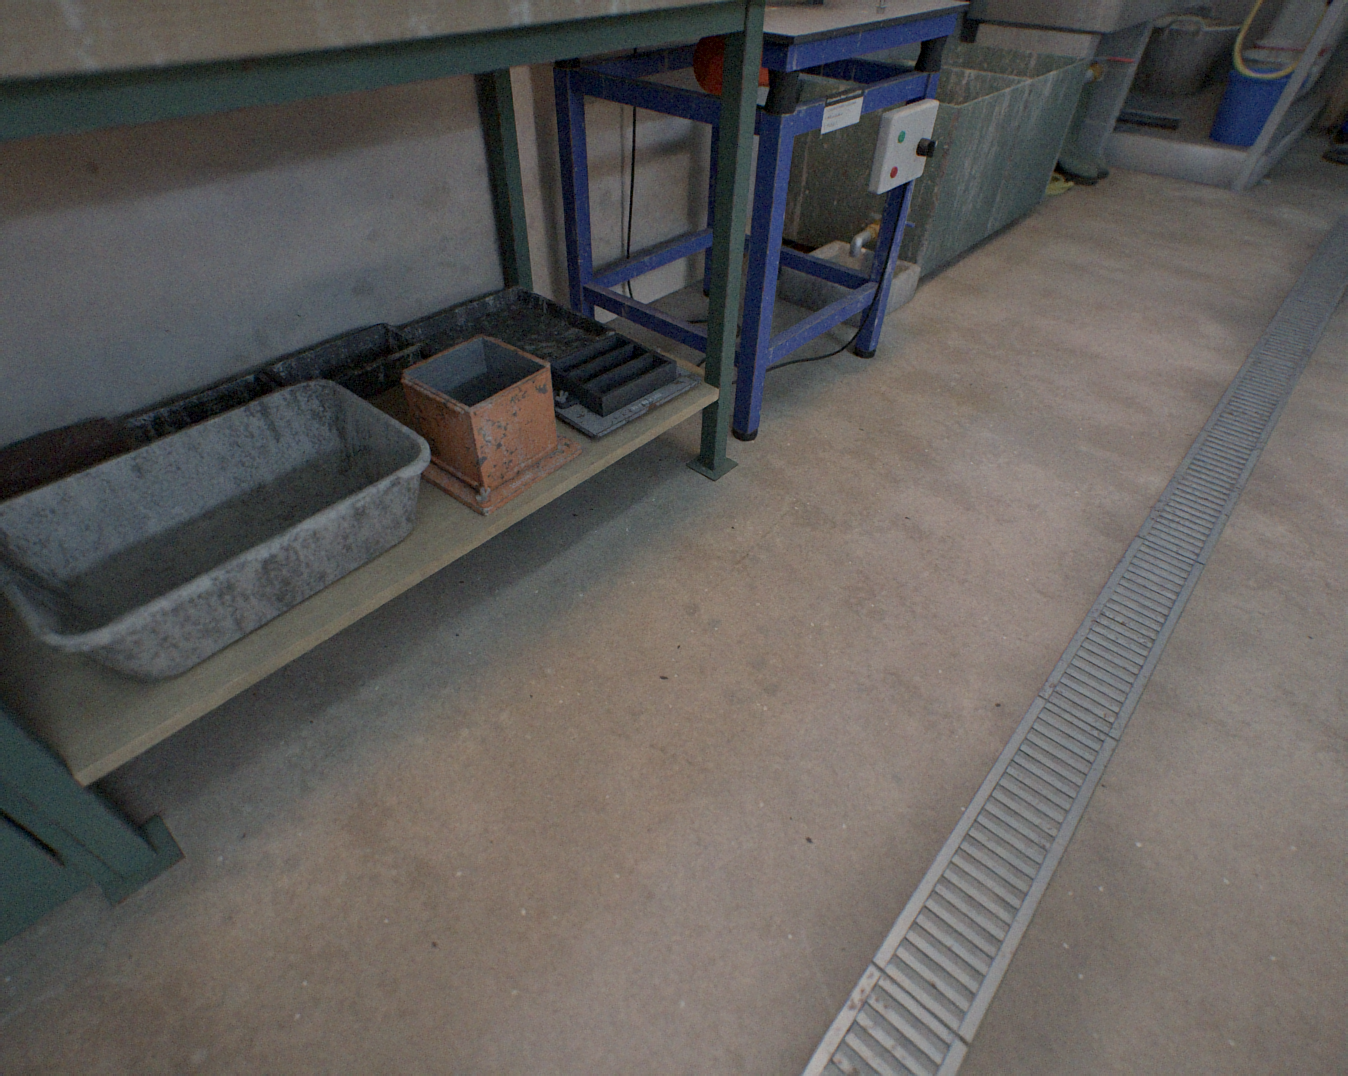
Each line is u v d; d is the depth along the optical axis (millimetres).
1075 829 944
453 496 1112
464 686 1096
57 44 463
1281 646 1182
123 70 539
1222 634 1199
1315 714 1085
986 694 1101
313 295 1366
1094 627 1200
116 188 1077
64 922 841
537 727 1046
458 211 1511
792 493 1457
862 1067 749
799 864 905
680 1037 765
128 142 1064
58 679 852
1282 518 1425
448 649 1148
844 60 1552
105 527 954
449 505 1102
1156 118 3208
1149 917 865
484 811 949
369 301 1456
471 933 838
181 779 974
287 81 617
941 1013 783
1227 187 3006
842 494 1458
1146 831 944
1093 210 2795
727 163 1110
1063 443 1607
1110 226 2663
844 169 2138
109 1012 776
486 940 832
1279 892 891
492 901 865
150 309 1179
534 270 1735
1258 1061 764
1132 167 3193
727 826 940
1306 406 1740
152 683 850
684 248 1934
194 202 1156
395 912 853
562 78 1427
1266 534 1389
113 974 802
